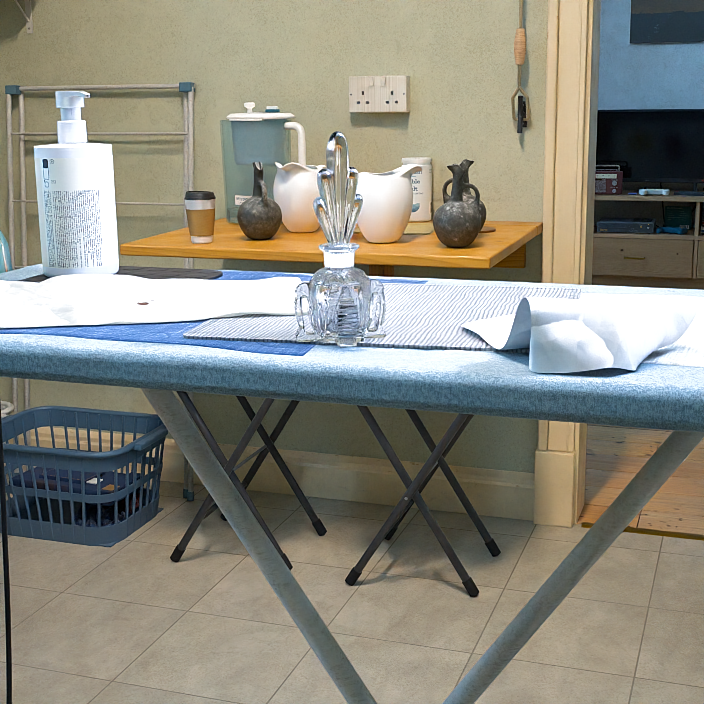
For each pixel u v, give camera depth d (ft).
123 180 9.995
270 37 9.272
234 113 8.829
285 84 9.317
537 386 2.428
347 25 9.042
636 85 20.339
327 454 9.914
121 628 7.618
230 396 10.114
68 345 2.818
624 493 3.133
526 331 2.575
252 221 7.903
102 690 6.832
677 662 7.064
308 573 8.441
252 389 2.649
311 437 9.939
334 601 7.974
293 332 2.875
